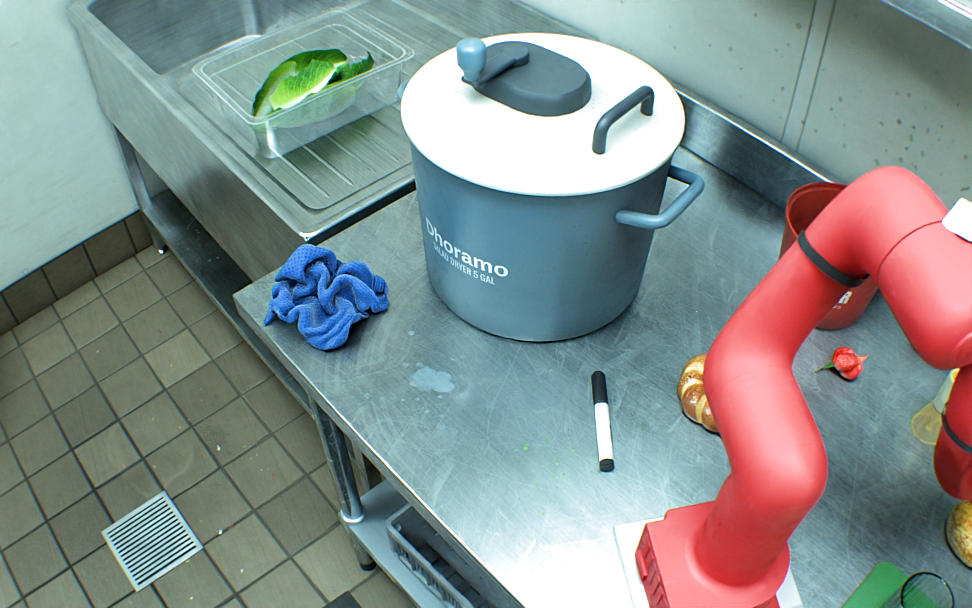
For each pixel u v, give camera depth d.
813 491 0.601
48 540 1.812
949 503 0.879
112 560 1.787
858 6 0.958
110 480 1.939
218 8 2.101
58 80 1.955
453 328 1.082
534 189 0.851
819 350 1.047
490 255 0.955
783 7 1.058
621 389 1.012
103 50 1.676
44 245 2.219
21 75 1.864
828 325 1.059
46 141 2.035
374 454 0.960
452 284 1.047
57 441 2.013
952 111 0.924
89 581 1.745
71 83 1.990
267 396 2.118
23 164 2.020
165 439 2.025
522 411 0.993
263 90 1.389
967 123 0.914
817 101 1.101
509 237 0.920
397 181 1.283
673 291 1.121
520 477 0.932
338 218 1.227
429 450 0.958
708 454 0.946
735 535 0.671
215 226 1.618
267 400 2.109
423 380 1.026
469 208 0.913
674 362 1.039
